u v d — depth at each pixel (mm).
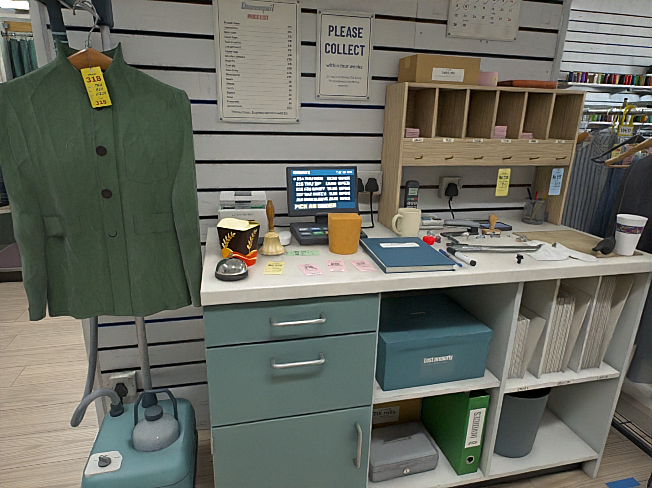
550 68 1657
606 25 4543
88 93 1031
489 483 1544
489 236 1499
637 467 1649
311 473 1238
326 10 1404
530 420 1463
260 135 1480
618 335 1452
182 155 1128
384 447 1453
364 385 1186
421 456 1425
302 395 1148
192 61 1362
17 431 1754
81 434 1746
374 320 1129
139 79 1062
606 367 1480
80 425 1796
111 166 1077
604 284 1371
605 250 1293
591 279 1363
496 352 1348
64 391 2010
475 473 1457
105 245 1141
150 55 1330
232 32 1359
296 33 1403
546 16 1590
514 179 1770
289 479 1226
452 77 1416
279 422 1157
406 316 1384
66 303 1183
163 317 1597
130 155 1079
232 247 1118
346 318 1107
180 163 1130
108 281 1175
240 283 1029
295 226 1427
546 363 1419
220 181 1495
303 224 1456
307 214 1435
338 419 1201
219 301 994
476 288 1440
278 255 1240
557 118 1653
